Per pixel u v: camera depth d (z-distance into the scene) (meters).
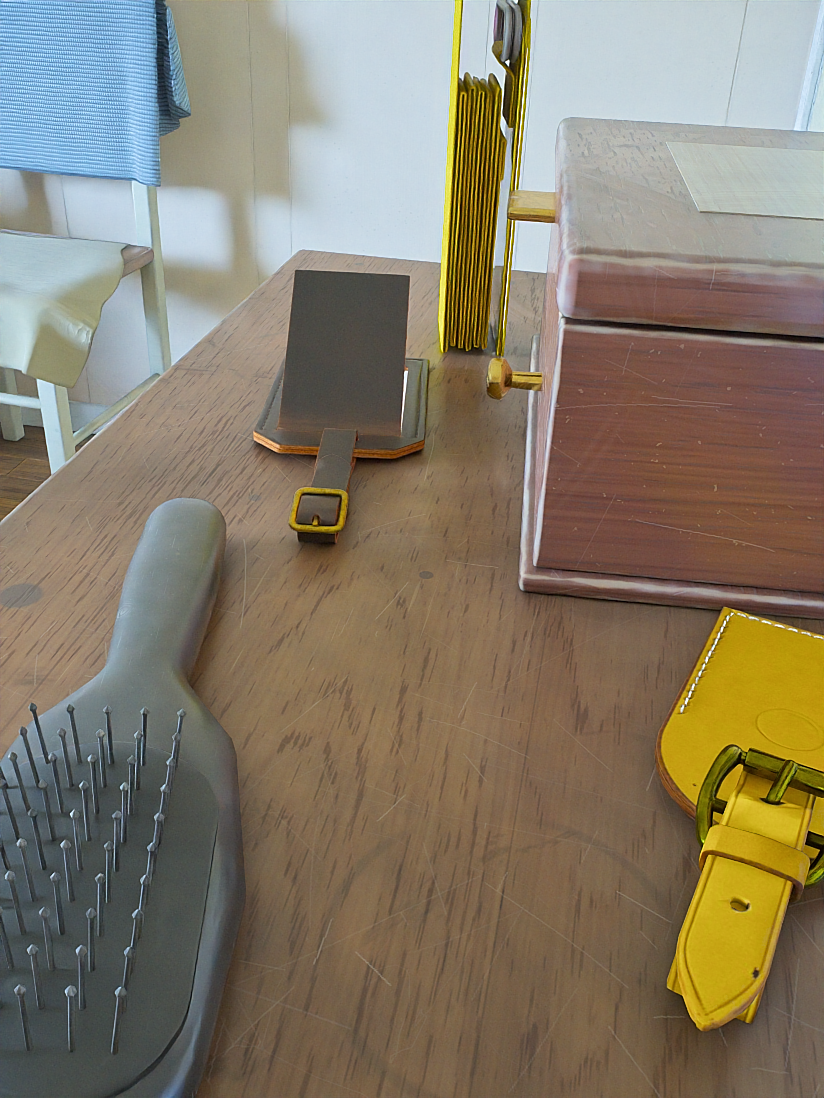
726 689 0.302
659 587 0.346
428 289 0.629
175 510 0.355
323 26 1.816
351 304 0.464
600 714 0.301
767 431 0.317
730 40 1.707
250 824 0.260
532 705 0.304
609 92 1.780
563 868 0.252
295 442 0.430
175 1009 0.196
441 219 1.943
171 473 0.416
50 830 0.223
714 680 0.306
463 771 0.279
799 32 1.682
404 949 0.231
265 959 0.227
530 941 0.234
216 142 1.953
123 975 0.199
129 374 2.237
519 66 0.475
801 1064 0.211
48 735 0.258
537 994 0.223
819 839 0.238
